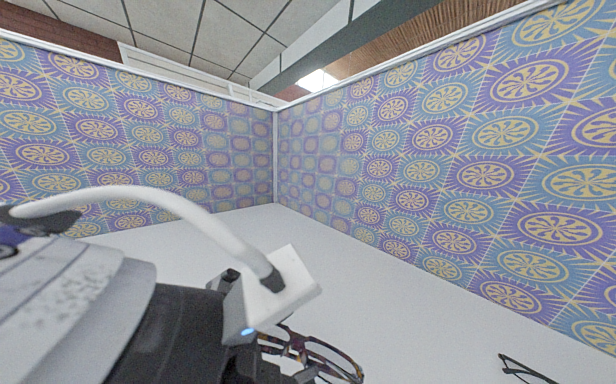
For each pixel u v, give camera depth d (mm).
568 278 285
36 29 1668
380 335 284
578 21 241
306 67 2017
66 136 479
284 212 910
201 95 669
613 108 233
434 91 380
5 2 1536
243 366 81
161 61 1210
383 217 530
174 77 1281
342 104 576
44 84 434
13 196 449
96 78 486
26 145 441
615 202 243
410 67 407
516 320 323
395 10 1215
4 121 412
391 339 278
